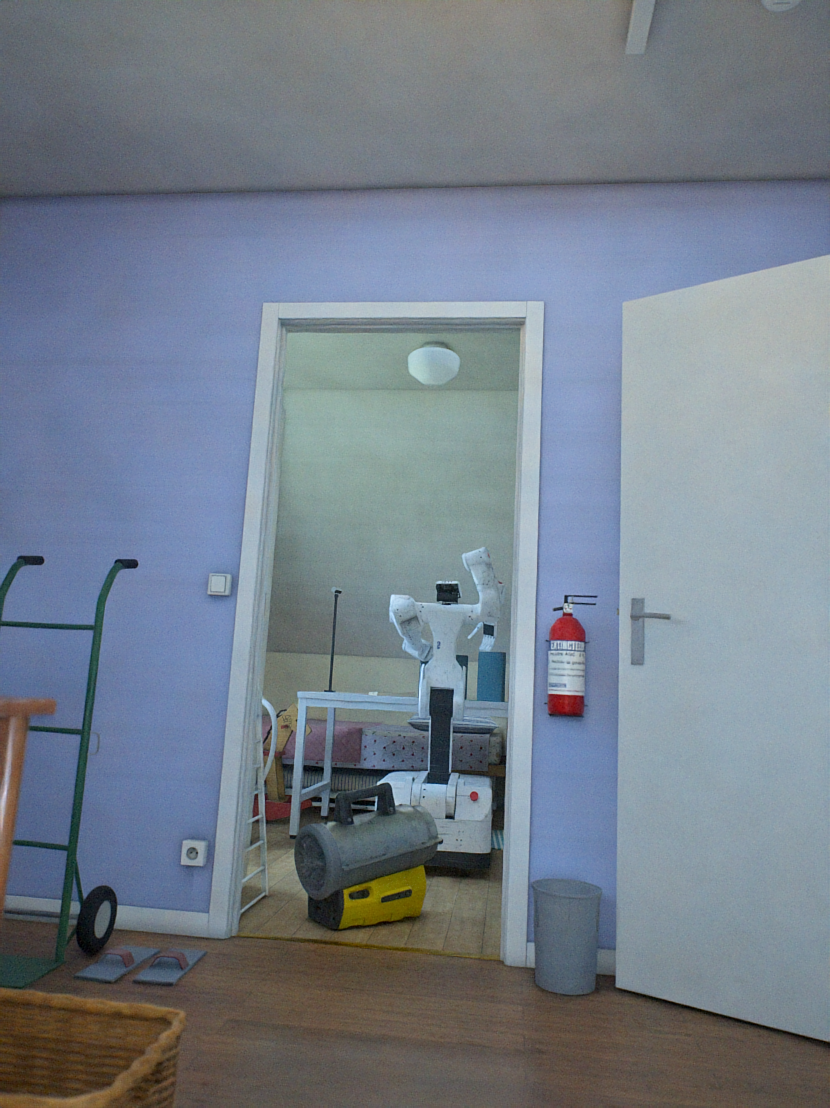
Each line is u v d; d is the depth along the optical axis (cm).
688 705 228.7
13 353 298.7
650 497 245.0
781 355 230.2
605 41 222.0
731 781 219.1
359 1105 157.3
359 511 541.6
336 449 516.5
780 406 228.1
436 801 361.4
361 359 445.7
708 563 232.1
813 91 235.9
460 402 487.9
